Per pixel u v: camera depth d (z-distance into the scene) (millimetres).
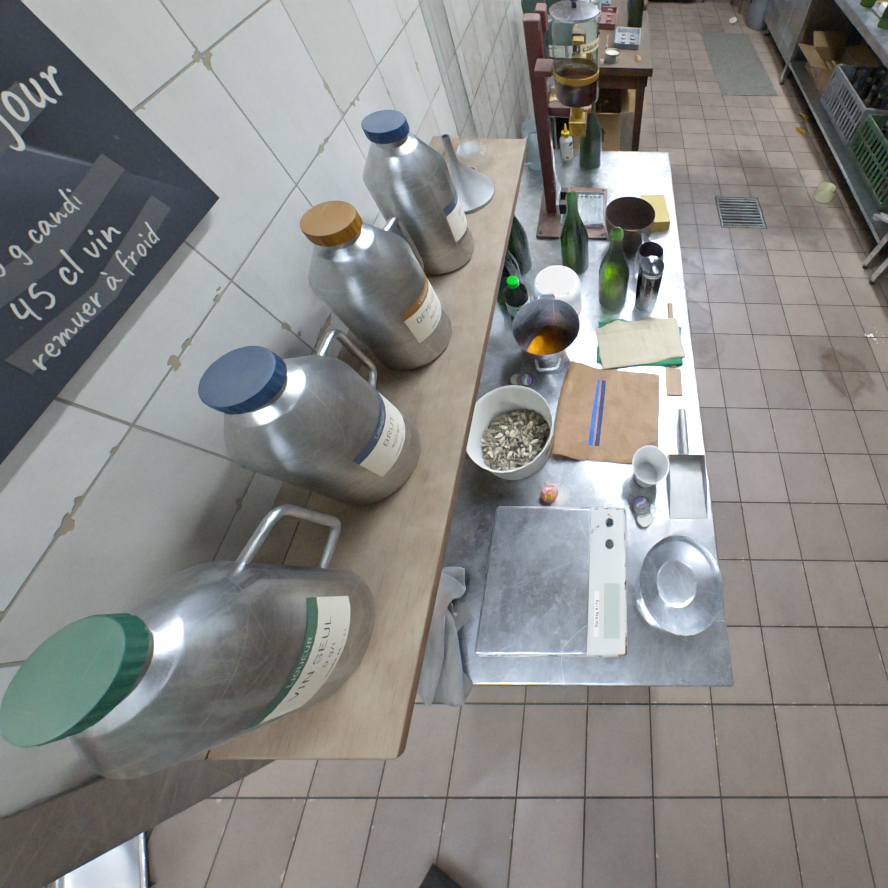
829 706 1374
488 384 1091
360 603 407
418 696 1356
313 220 415
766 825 1221
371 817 1206
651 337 1178
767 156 3116
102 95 305
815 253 2556
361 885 1136
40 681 217
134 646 230
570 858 1174
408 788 1240
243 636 276
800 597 1543
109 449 325
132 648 229
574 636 753
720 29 4381
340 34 594
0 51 254
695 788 1259
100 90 304
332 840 1179
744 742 1319
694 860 1179
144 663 233
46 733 206
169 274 367
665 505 937
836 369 2097
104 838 323
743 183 2924
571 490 948
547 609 775
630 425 1037
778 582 1568
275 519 339
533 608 775
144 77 343
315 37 543
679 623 793
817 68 3333
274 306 486
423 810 1216
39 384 272
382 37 705
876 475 1805
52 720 209
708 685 764
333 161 585
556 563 817
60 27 289
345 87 608
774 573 1584
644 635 803
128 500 339
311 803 1217
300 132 520
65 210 285
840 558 1620
